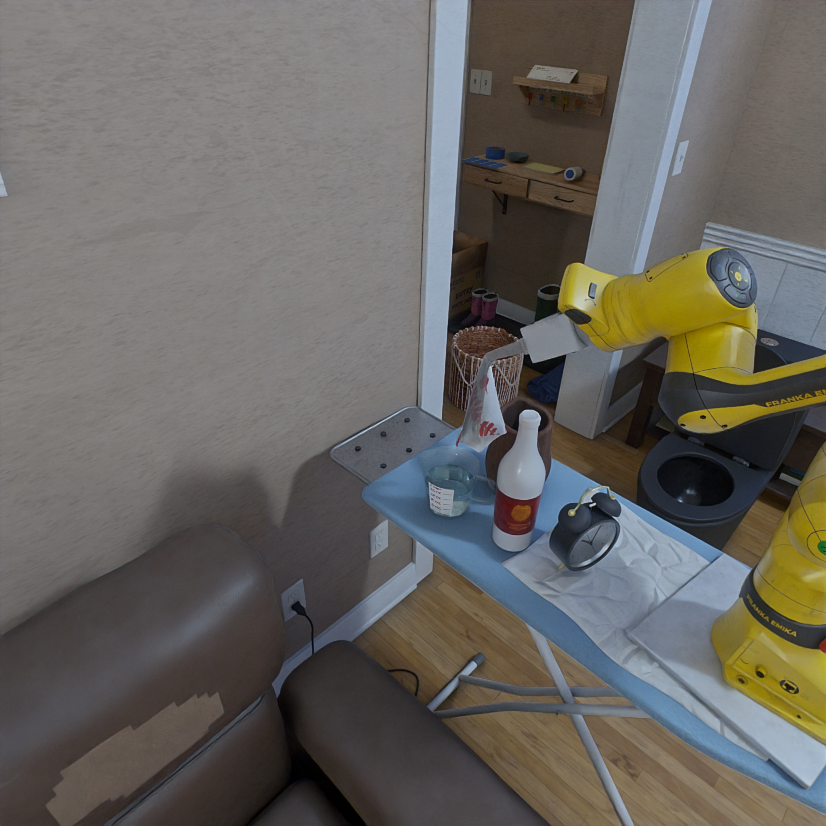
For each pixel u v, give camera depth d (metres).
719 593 1.031
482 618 2.026
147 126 0.889
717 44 2.109
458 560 1.092
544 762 1.654
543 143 3.223
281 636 0.976
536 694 1.450
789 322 2.723
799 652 0.833
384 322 1.453
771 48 2.382
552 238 3.417
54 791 0.729
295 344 1.277
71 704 0.733
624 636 0.972
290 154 1.079
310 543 1.610
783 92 2.412
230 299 1.115
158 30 0.847
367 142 1.191
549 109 3.124
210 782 0.987
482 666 1.883
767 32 2.371
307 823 1.110
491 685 1.632
